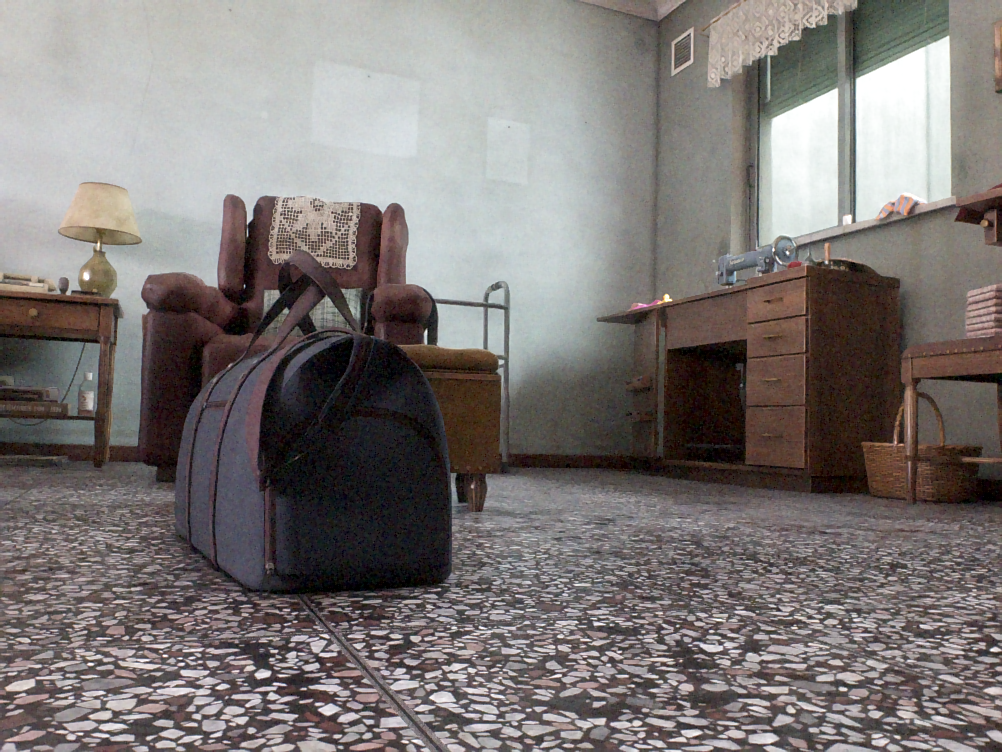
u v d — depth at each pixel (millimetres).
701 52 4317
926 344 2420
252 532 875
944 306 2920
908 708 552
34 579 900
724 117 4115
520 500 2170
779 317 2963
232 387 1061
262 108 3816
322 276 1094
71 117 3500
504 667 624
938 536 1602
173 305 2395
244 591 876
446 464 984
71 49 3511
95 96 3540
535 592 922
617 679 602
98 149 3536
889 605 904
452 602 855
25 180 3422
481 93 4253
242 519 886
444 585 947
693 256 4292
